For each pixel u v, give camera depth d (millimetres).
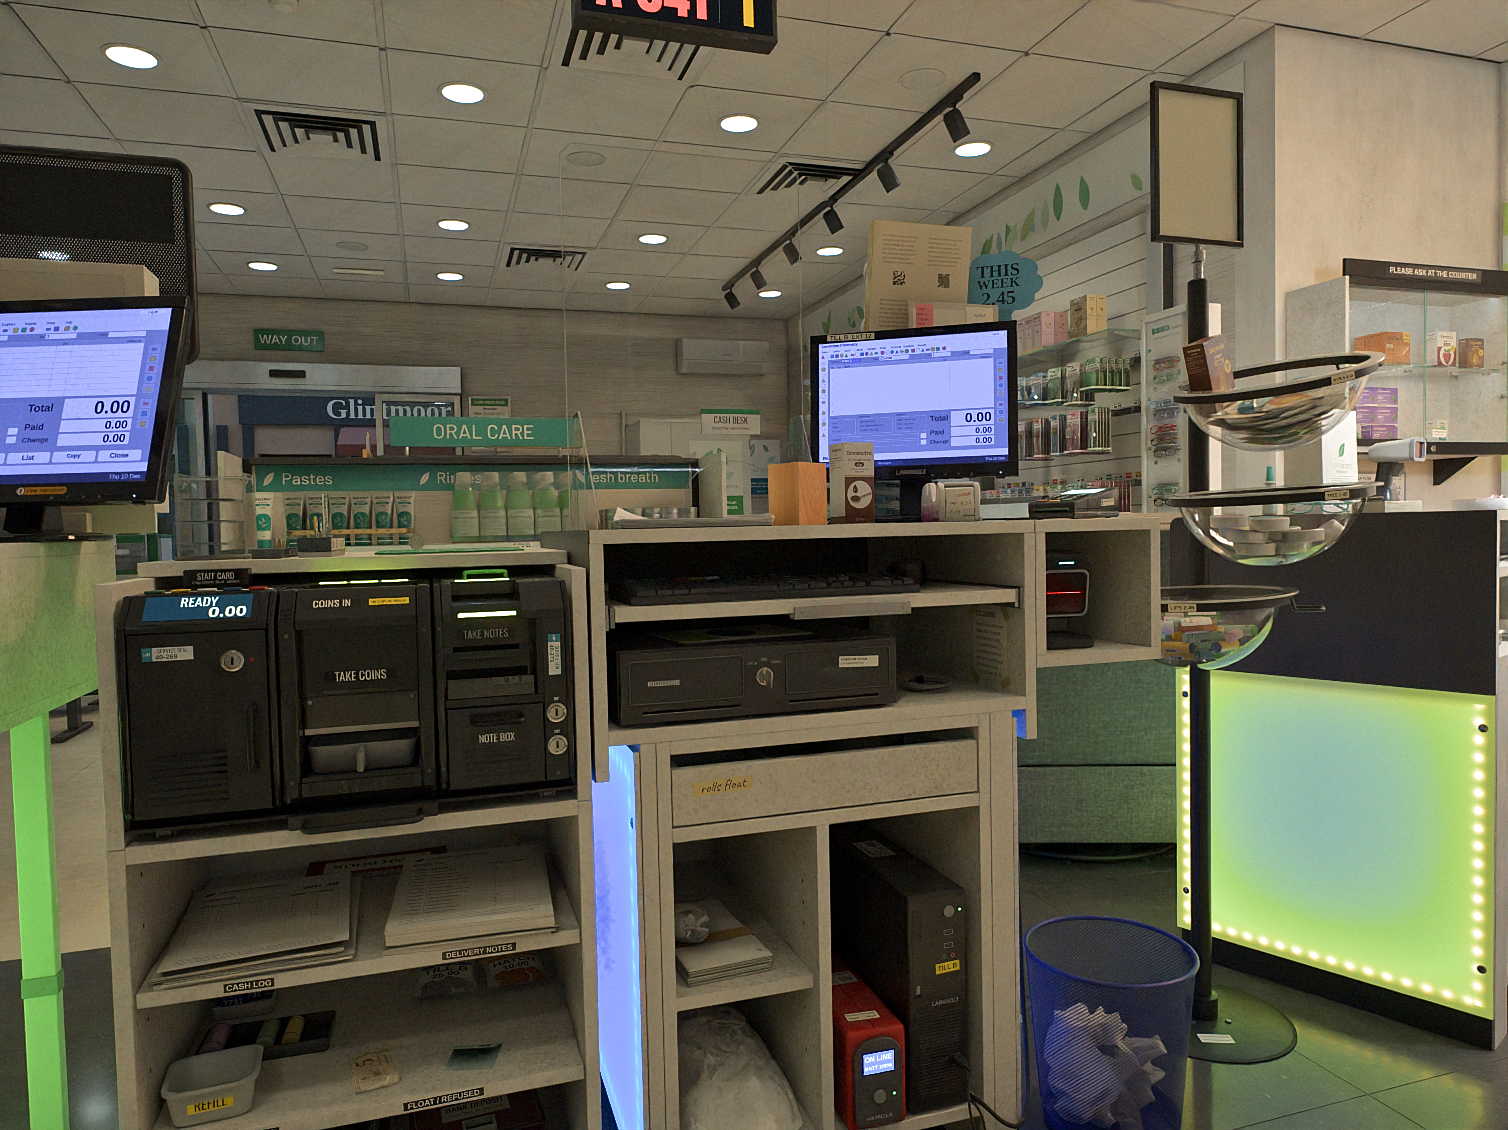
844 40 3823
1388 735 1903
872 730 1412
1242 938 2130
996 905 1485
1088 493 1601
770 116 4515
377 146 4749
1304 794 2022
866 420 1733
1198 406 1729
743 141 4801
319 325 7765
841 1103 1435
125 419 1325
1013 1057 1502
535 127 4578
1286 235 3826
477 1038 1386
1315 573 1985
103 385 1340
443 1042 1377
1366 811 1937
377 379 7760
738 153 4953
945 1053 1467
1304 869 2029
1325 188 3879
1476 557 1781
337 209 5665
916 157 5061
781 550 1957
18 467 1315
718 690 1344
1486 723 1783
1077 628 1736
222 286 7326
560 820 1481
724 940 1483
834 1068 1455
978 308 1934
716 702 1343
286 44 3757
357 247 6414
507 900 1333
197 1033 1418
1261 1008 1960
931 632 1766
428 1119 1479
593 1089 1302
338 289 7491
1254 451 3941
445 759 1211
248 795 1144
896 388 1720
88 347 1357
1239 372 1849
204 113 4347
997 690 1552
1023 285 1969
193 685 1123
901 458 1713
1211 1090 1698
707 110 4435
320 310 7764
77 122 4412
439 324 8042
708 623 1677
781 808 1375
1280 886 2066
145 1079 1173
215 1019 1446
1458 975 1832
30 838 1493
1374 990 1942
